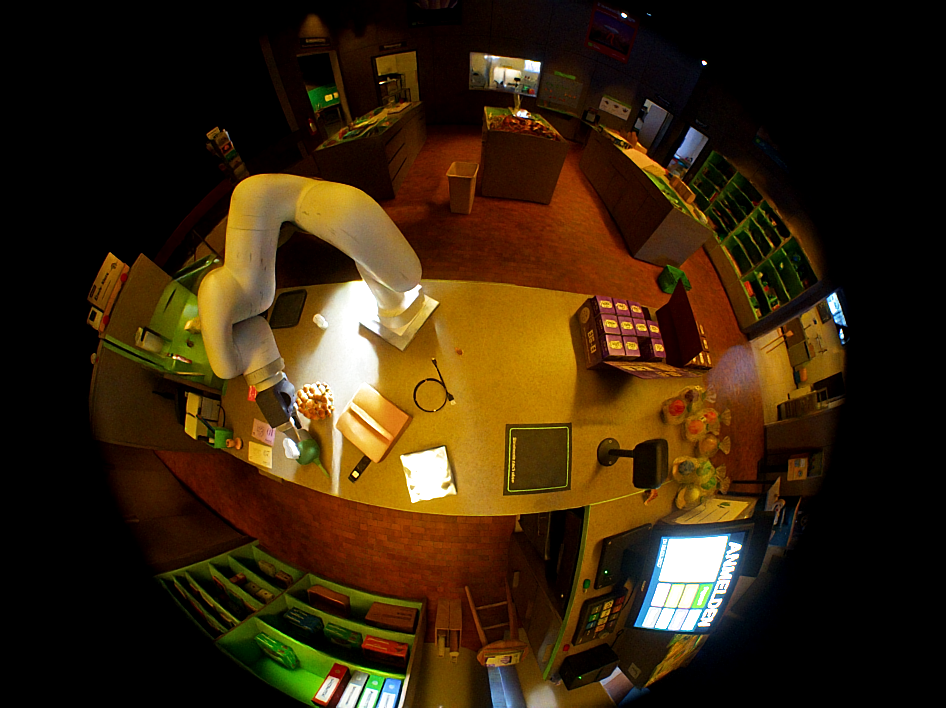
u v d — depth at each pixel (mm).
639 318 570
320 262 1960
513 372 620
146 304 300
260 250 181
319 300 690
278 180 153
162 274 369
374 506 1262
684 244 1631
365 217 214
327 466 513
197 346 595
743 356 1745
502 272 1917
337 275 1893
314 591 778
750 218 1172
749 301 1618
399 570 1088
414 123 2250
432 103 3049
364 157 1702
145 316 303
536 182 2042
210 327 157
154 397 364
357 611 826
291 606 543
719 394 1549
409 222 2143
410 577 1071
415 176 2533
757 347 1834
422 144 2946
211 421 479
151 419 323
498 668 632
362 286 709
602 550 424
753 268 1406
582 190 2596
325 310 676
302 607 562
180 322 533
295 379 593
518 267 1944
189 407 410
